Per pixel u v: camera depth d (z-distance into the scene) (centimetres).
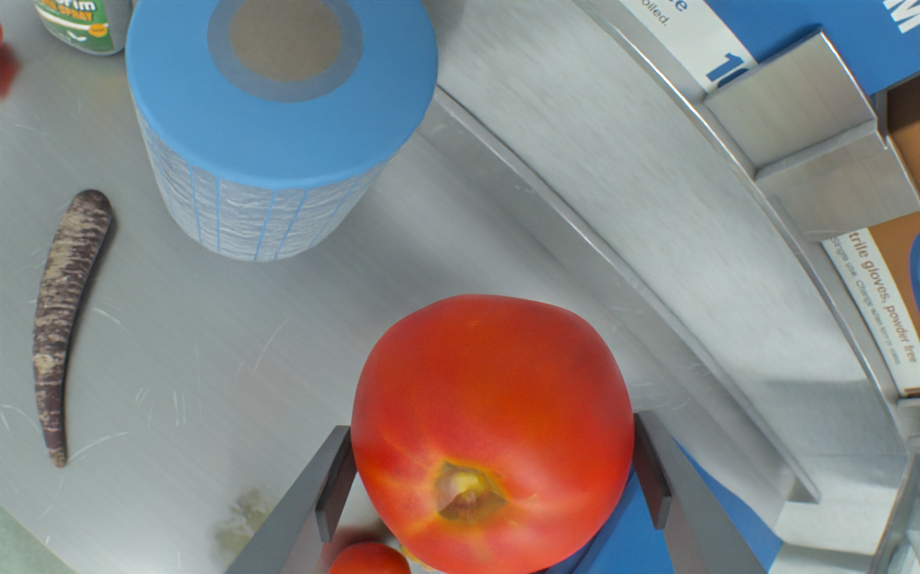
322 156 27.2
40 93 42.4
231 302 43.5
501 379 9.4
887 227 17.2
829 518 52.7
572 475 9.2
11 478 35.4
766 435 48.4
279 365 43.5
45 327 36.3
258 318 43.8
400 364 10.5
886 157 14.6
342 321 45.6
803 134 17.3
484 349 9.8
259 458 41.5
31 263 39.6
